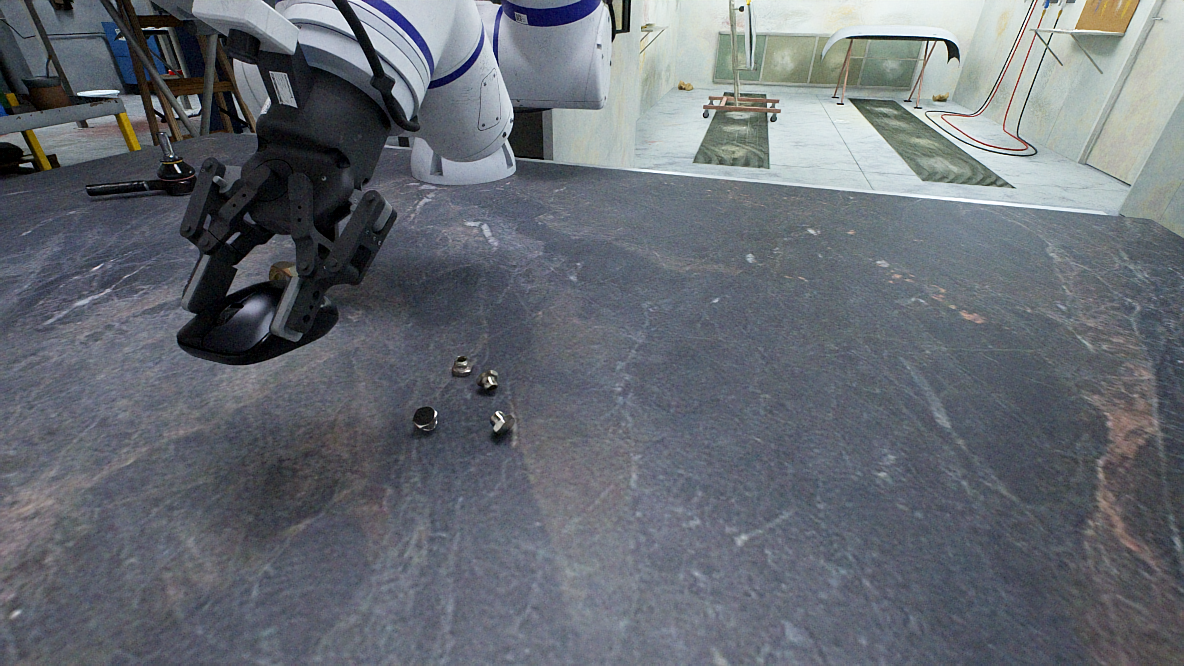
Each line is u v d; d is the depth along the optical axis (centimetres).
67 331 52.8
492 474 37.4
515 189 94.6
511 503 35.3
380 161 110.1
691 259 69.4
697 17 780.8
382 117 37.0
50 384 45.6
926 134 541.6
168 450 39.0
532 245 72.8
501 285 62.4
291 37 30.7
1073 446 40.4
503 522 34.0
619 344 51.9
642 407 43.8
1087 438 41.2
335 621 28.4
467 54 44.5
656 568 31.3
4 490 35.7
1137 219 84.6
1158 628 28.6
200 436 40.3
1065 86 482.8
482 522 33.9
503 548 32.3
